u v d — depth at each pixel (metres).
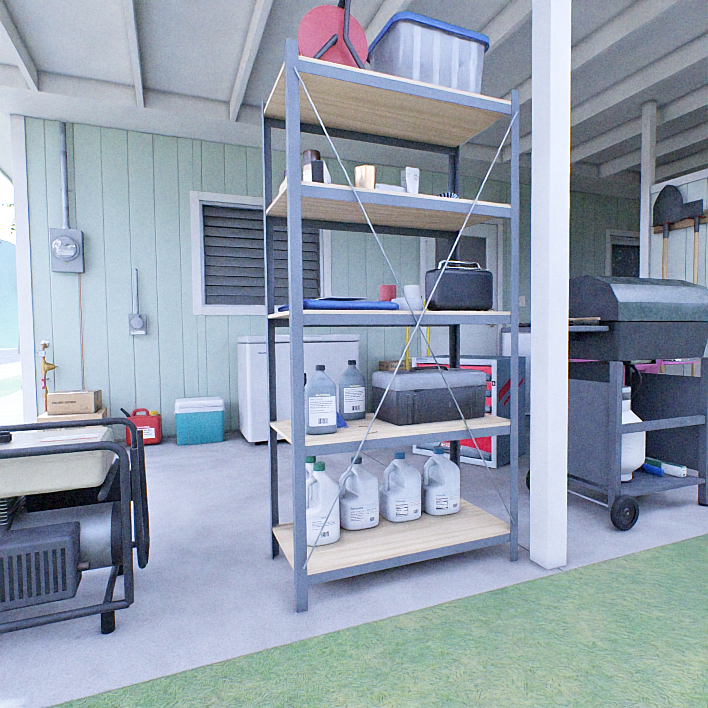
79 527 1.375
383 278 4.609
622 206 5.781
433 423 1.681
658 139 4.367
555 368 1.631
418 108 1.663
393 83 1.474
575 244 5.520
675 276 3.499
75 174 3.603
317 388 1.501
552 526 1.653
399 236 4.656
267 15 2.410
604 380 2.551
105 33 2.751
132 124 3.623
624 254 5.884
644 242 3.693
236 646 1.267
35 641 1.298
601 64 3.132
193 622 1.376
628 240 5.891
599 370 2.534
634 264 6.171
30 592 1.250
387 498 1.803
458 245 2.019
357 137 1.850
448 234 2.022
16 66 3.073
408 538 1.650
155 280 3.840
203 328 3.995
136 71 2.902
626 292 2.003
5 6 2.504
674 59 2.990
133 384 3.808
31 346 3.525
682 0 2.337
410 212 1.704
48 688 1.123
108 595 1.353
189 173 3.907
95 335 3.693
